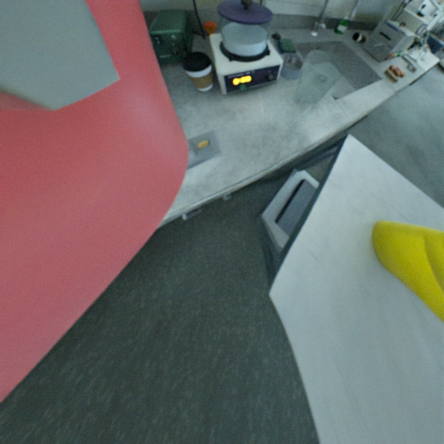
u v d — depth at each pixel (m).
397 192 0.364
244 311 0.509
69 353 0.441
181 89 0.339
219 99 0.355
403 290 0.227
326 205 0.304
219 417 0.434
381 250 0.240
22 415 0.416
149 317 0.470
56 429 0.411
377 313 0.203
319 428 0.157
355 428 0.163
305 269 0.213
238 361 0.466
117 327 0.458
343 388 0.169
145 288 0.492
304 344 0.172
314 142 0.349
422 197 0.367
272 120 0.360
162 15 0.346
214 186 0.227
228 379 0.453
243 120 0.336
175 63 0.388
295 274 0.206
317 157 0.627
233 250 0.613
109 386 0.429
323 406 0.161
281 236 0.628
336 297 0.200
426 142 1.616
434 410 0.185
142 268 0.512
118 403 0.423
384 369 0.183
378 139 1.451
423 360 0.198
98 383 0.429
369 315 0.200
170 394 0.433
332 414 0.162
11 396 0.423
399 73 0.741
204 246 0.592
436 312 0.173
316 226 0.268
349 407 0.166
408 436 0.172
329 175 0.359
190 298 0.498
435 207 0.353
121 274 0.499
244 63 0.336
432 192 1.141
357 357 0.180
